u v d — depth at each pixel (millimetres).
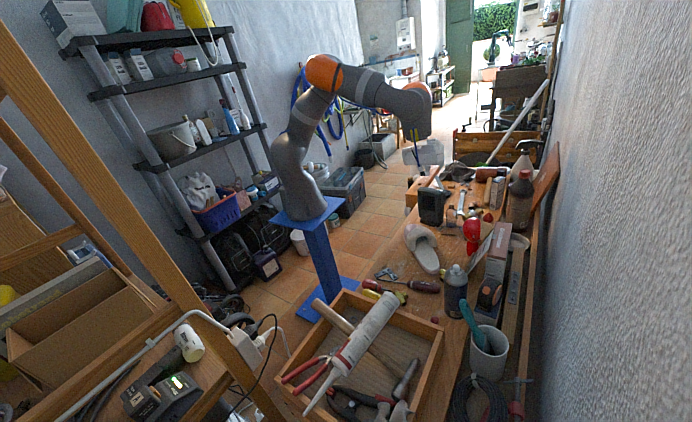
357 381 609
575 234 499
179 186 1902
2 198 947
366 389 591
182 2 1663
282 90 2733
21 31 1336
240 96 2362
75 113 1532
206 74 1700
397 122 4154
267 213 2355
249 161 2455
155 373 648
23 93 308
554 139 1395
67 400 389
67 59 1416
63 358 623
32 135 1413
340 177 2846
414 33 5532
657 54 265
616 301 260
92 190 369
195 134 1867
